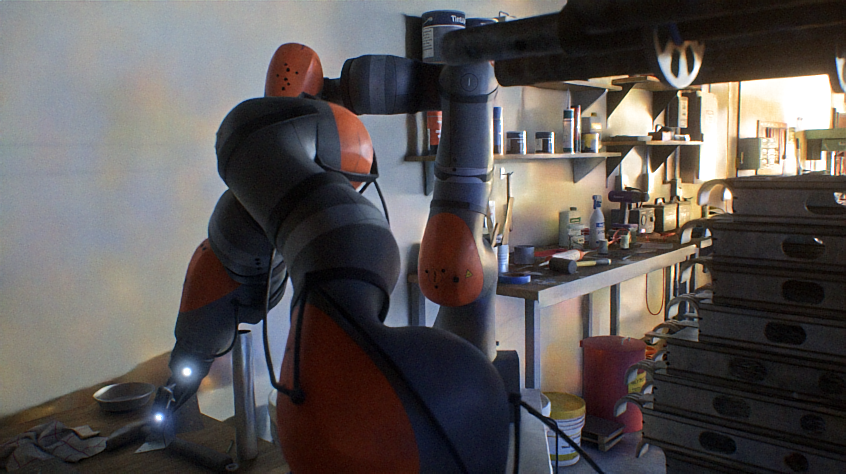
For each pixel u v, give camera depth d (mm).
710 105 4781
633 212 3762
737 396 1157
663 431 1251
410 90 1529
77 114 1736
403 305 2701
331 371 645
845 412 1051
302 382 648
